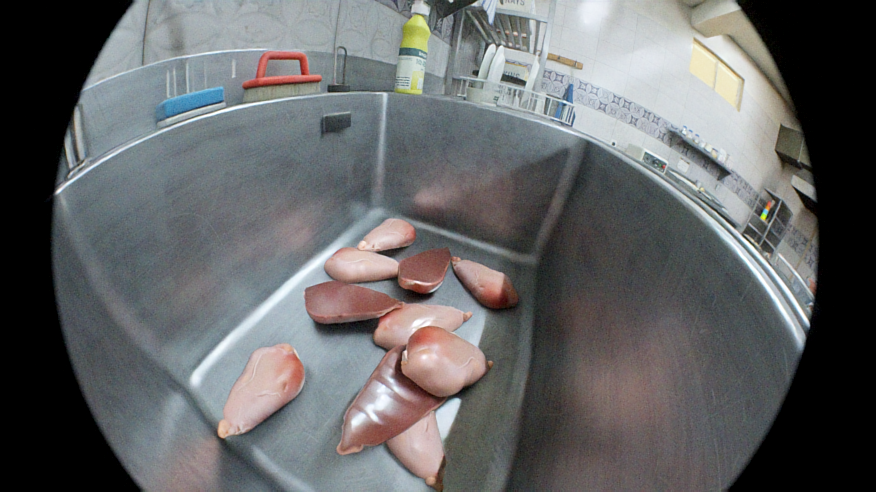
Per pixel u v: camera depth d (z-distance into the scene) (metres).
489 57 0.729
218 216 0.247
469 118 0.484
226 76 0.229
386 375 0.242
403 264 0.474
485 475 0.213
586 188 0.363
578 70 1.975
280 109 0.287
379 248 0.521
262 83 0.247
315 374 0.303
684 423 0.053
